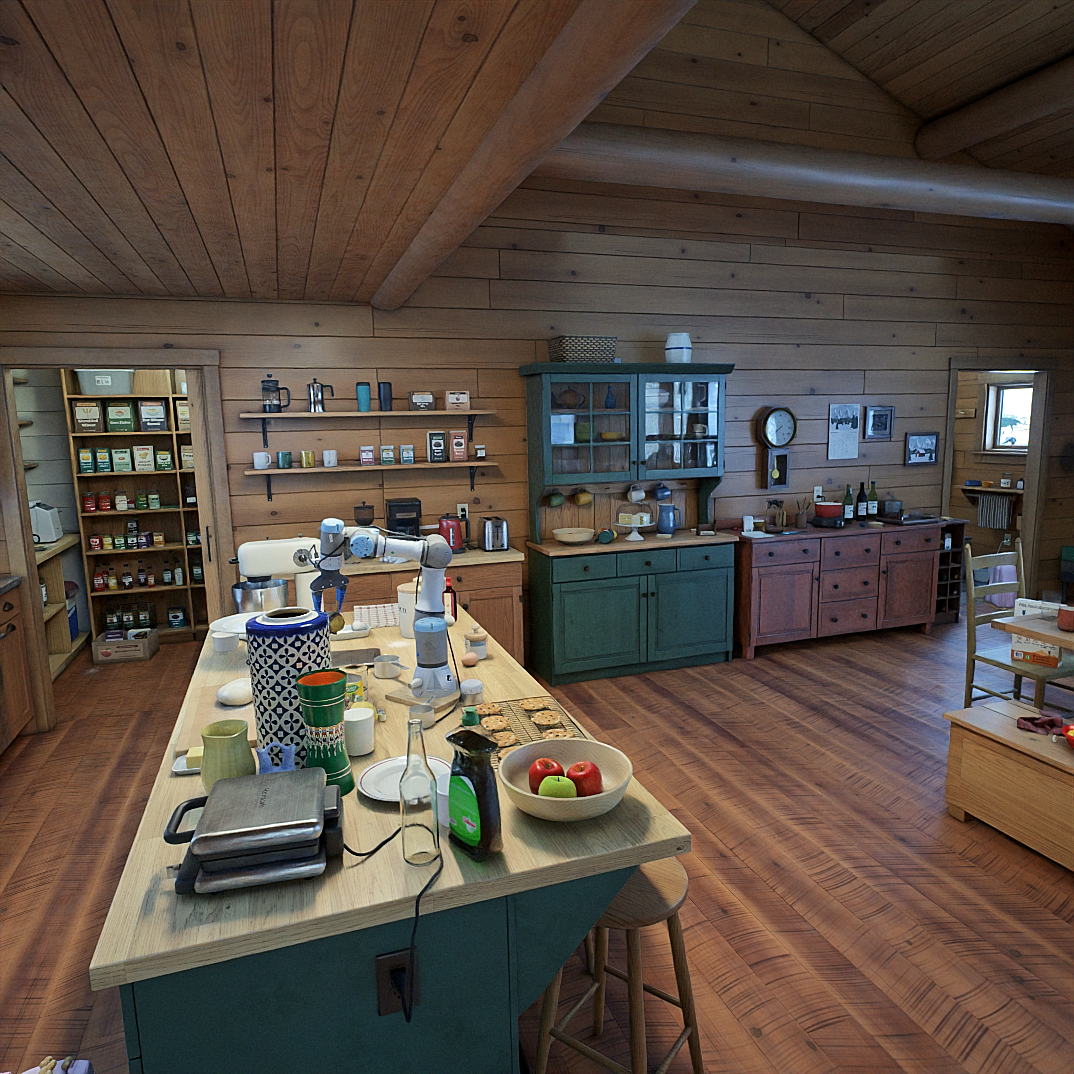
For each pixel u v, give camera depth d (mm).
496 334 4759
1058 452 6538
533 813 1390
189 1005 1165
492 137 1921
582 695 4612
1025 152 5533
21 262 3254
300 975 1217
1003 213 4390
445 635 2079
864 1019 2087
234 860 1231
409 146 2001
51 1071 1518
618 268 4963
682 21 4863
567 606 4694
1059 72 4547
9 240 2881
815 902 2595
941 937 2408
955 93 5219
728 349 5322
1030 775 2765
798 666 5065
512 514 4969
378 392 4475
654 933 2455
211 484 4376
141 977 1095
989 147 5617
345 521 4618
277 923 1158
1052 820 2696
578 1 1330
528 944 1360
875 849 2905
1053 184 4385
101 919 2585
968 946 2365
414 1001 1286
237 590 2699
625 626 4851
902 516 5718
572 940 1390
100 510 5679
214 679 2299
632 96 4826
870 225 5564
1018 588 3948
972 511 7868
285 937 1158
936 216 5748
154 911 1193
